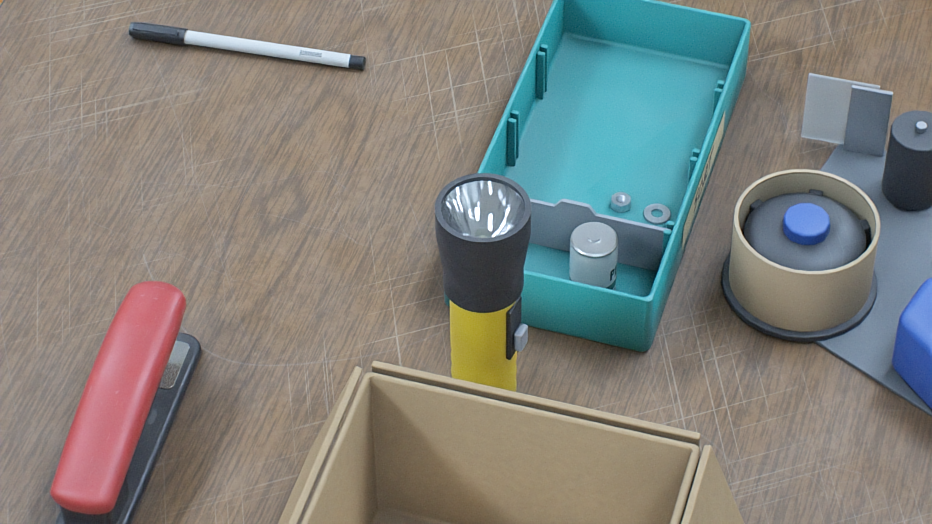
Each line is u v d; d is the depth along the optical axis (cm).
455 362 132.8
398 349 140.2
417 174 149.8
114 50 157.8
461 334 130.4
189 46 158.0
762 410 136.9
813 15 159.6
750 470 134.0
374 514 131.5
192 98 154.6
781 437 135.6
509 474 126.7
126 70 156.5
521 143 151.1
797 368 139.0
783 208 141.0
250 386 138.4
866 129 149.0
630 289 142.7
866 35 158.2
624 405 137.2
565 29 157.7
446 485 128.9
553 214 143.0
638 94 154.0
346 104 154.1
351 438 123.2
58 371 139.2
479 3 160.6
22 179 149.8
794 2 160.5
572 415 123.2
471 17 159.7
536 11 160.1
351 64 155.9
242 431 136.1
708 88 154.3
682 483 119.8
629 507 125.8
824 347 139.9
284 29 159.0
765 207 141.2
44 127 152.9
